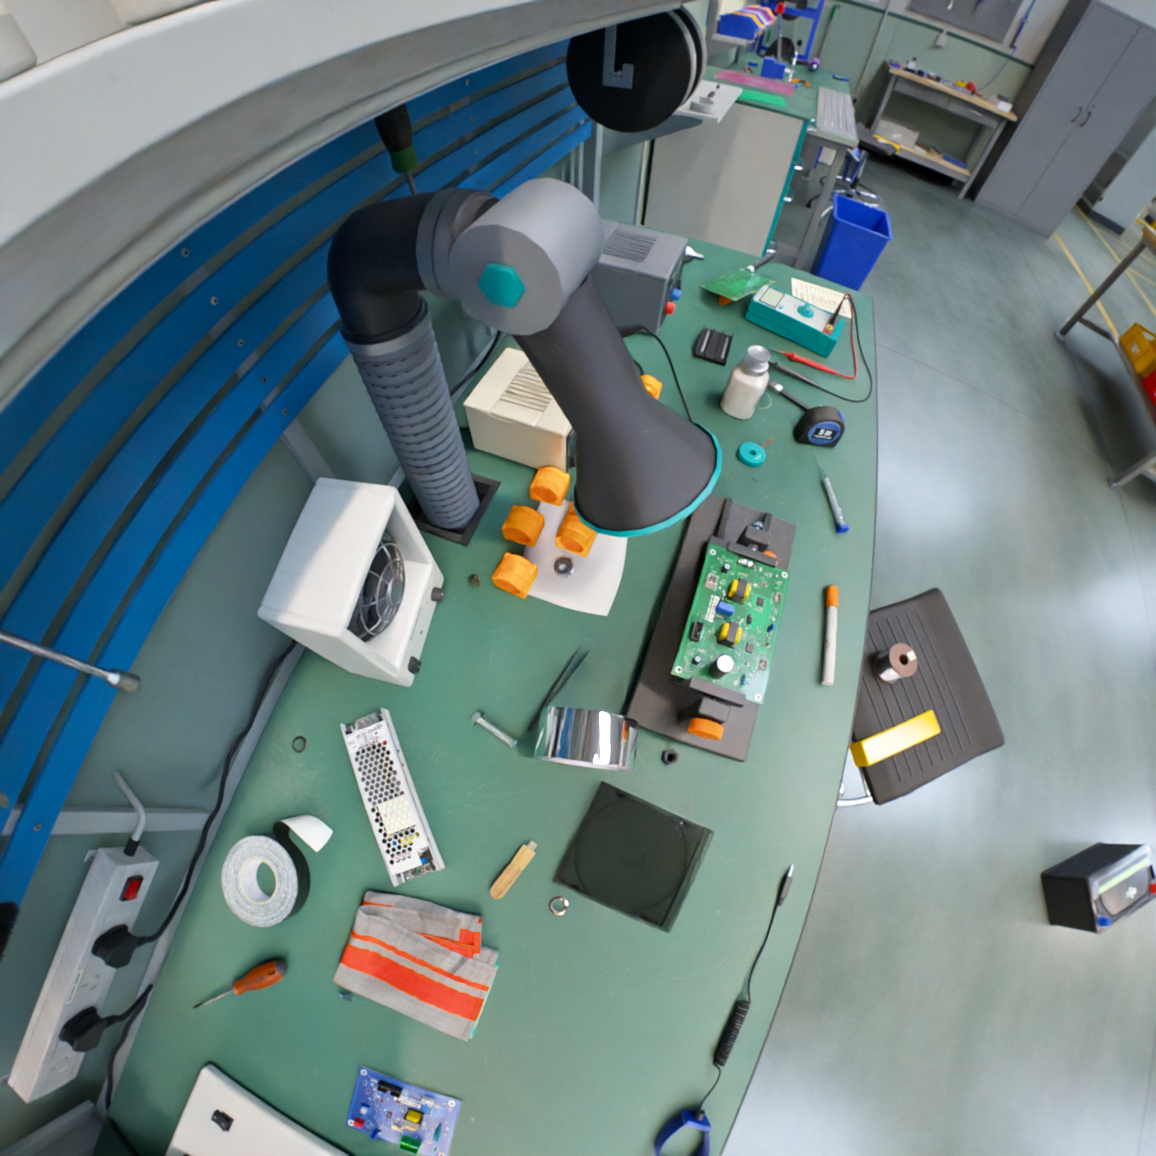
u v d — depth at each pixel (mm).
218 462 421
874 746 757
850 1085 863
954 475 1679
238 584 506
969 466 1706
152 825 390
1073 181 2552
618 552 631
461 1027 389
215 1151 300
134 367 259
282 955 420
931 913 1047
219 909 434
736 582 495
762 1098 865
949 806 1171
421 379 416
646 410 373
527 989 423
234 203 272
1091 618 1428
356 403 605
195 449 339
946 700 791
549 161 696
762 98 1126
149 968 414
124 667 325
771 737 538
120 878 322
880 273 2317
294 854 453
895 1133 792
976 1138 757
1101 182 3581
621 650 579
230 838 469
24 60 77
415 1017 386
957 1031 898
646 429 376
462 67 166
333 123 128
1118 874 897
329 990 409
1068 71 1954
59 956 276
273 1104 345
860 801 968
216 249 278
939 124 2981
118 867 319
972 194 3199
